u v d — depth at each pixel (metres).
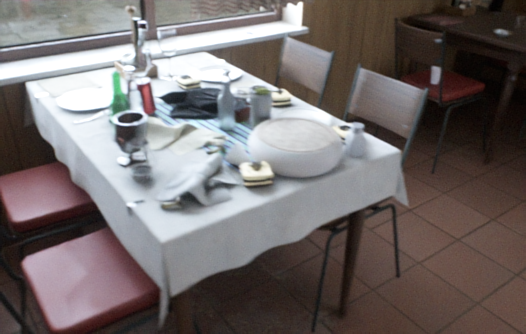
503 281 2.117
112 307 1.315
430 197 2.683
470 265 2.202
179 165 1.401
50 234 1.679
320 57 2.246
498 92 3.894
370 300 1.996
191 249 1.160
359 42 3.046
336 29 2.882
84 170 1.508
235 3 2.338
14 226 1.636
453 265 2.200
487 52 2.819
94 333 1.298
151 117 1.647
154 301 1.378
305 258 2.214
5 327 1.825
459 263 2.212
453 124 3.536
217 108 1.724
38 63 2.053
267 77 2.724
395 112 1.918
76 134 1.554
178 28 2.459
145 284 1.392
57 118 1.655
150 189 1.287
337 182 1.395
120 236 1.328
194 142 1.507
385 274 2.135
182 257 1.150
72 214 1.720
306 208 1.350
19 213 1.670
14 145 2.061
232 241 1.225
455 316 1.935
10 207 1.699
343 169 1.408
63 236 2.300
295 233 1.347
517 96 3.904
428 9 3.312
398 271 2.098
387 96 1.943
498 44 2.704
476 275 2.146
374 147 1.533
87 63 2.072
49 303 1.319
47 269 1.434
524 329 1.887
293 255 2.229
